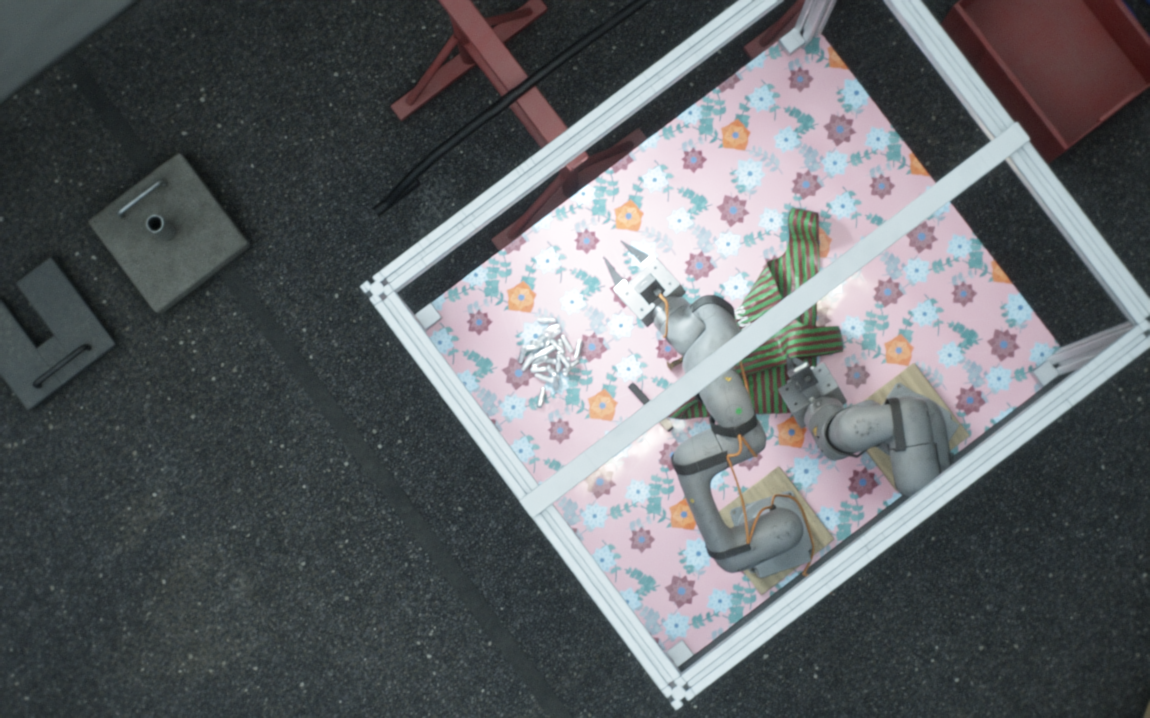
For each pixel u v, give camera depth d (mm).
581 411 4713
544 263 4732
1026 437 3900
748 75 4755
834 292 4727
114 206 5432
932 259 4730
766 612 3883
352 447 5464
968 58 5486
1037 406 3903
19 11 4986
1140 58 5436
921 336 4721
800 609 3883
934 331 4721
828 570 3887
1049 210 3934
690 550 4694
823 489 4701
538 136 5249
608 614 3883
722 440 4326
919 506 3902
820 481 4703
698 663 3877
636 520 4698
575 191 5395
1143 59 5423
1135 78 5511
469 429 3903
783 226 4735
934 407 4424
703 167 4743
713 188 4741
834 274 3902
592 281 4729
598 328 4723
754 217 4737
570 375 4717
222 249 5424
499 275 4730
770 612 3883
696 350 4387
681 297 4502
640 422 3887
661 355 4719
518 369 4718
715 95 4753
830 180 4741
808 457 4706
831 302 4725
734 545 4394
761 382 4693
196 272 5421
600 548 4695
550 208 5470
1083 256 3944
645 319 4515
